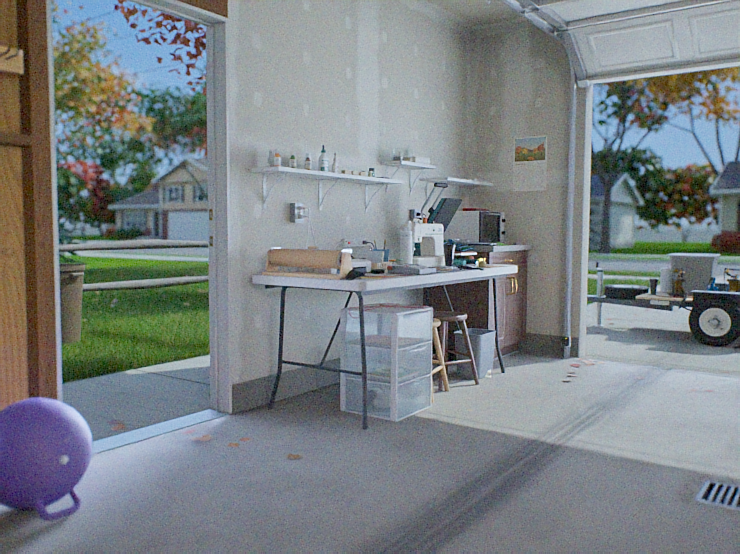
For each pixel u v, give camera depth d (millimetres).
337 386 4215
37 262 2691
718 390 4173
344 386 3629
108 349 5103
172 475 2688
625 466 2818
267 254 3590
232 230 3528
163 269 14959
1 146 2642
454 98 5412
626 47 4664
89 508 2371
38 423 2269
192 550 2064
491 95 5516
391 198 4735
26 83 2654
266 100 3691
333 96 4161
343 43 4219
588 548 2092
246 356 3651
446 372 4523
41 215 2695
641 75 4778
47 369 2744
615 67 4836
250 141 3606
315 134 4038
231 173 3505
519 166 5403
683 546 2111
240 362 3616
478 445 3077
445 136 5321
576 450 3018
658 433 3280
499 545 2106
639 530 2220
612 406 3774
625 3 4237
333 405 3761
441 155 5282
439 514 2331
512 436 3214
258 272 3697
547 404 3808
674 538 2165
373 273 3710
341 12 4189
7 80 2651
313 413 3596
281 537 2153
